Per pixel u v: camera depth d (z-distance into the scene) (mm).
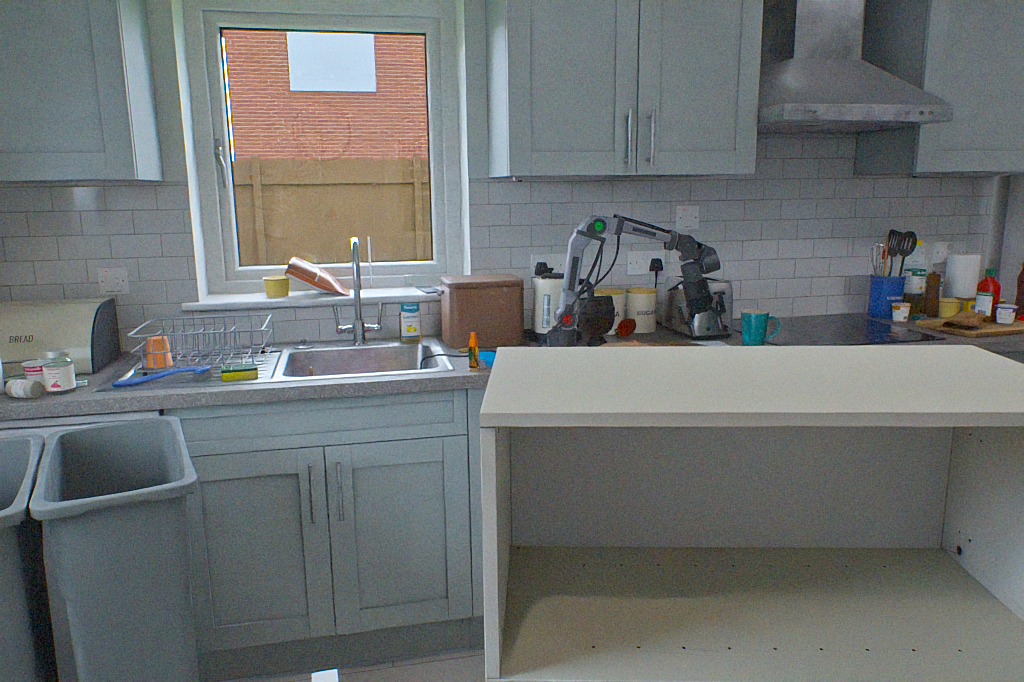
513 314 2464
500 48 2315
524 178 2364
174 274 2462
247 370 2082
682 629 1127
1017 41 2593
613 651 1075
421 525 2206
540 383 1079
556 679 1016
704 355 1245
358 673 2274
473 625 2367
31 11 1966
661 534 1380
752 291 2917
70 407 1895
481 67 2552
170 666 1507
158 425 1845
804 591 1228
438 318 2676
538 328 2526
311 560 2147
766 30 2680
